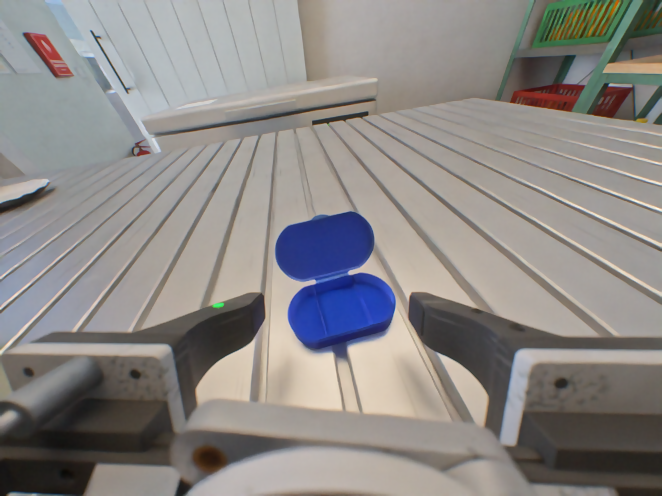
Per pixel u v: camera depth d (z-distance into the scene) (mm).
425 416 115
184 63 1134
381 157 407
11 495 112
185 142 835
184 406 60
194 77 1175
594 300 151
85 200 438
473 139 419
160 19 1025
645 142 320
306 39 1169
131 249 274
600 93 919
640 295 150
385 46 1230
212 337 95
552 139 371
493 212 239
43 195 490
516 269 179
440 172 330
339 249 178
